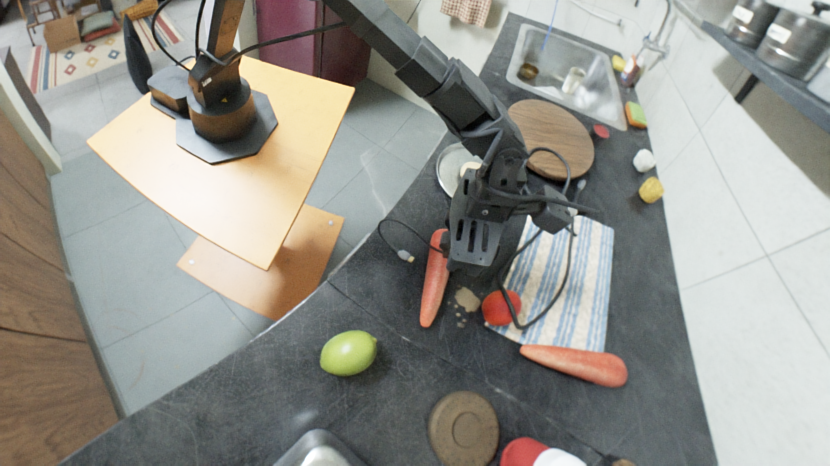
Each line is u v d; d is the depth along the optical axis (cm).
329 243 89.0
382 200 109.0
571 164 36.0
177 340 43.2
